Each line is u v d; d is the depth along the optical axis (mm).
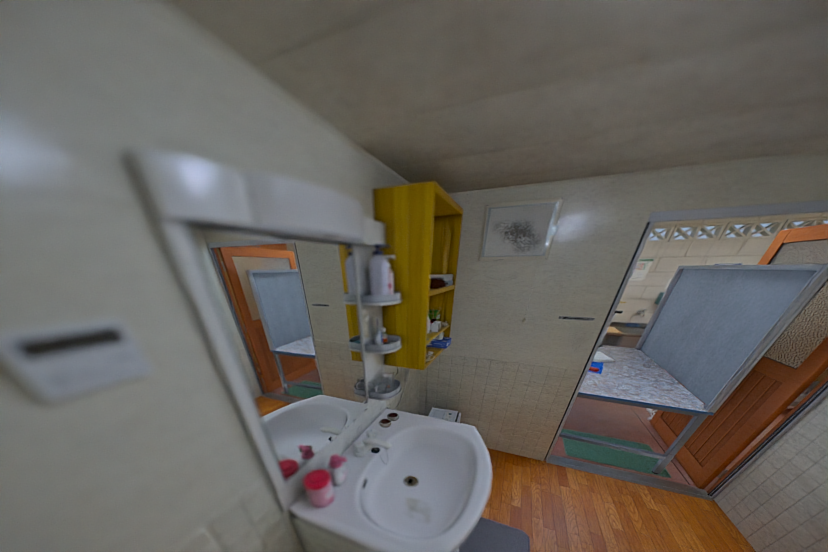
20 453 342
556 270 1305
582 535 1373
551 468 1832
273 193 467
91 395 390
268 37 421
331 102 586
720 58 473
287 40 427
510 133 730
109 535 447
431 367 1870
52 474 372
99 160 349
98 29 326
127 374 405
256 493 722
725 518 1458
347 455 1100
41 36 292
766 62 483
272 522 808
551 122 676
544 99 583
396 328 1167
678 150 848
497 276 1421
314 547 936
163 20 375
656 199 1058
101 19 326
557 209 1184
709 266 1784
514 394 1725
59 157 320
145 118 379
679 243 2839
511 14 386
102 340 371
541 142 785
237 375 570
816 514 1098
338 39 426
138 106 371
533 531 1397
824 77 523
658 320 2358
